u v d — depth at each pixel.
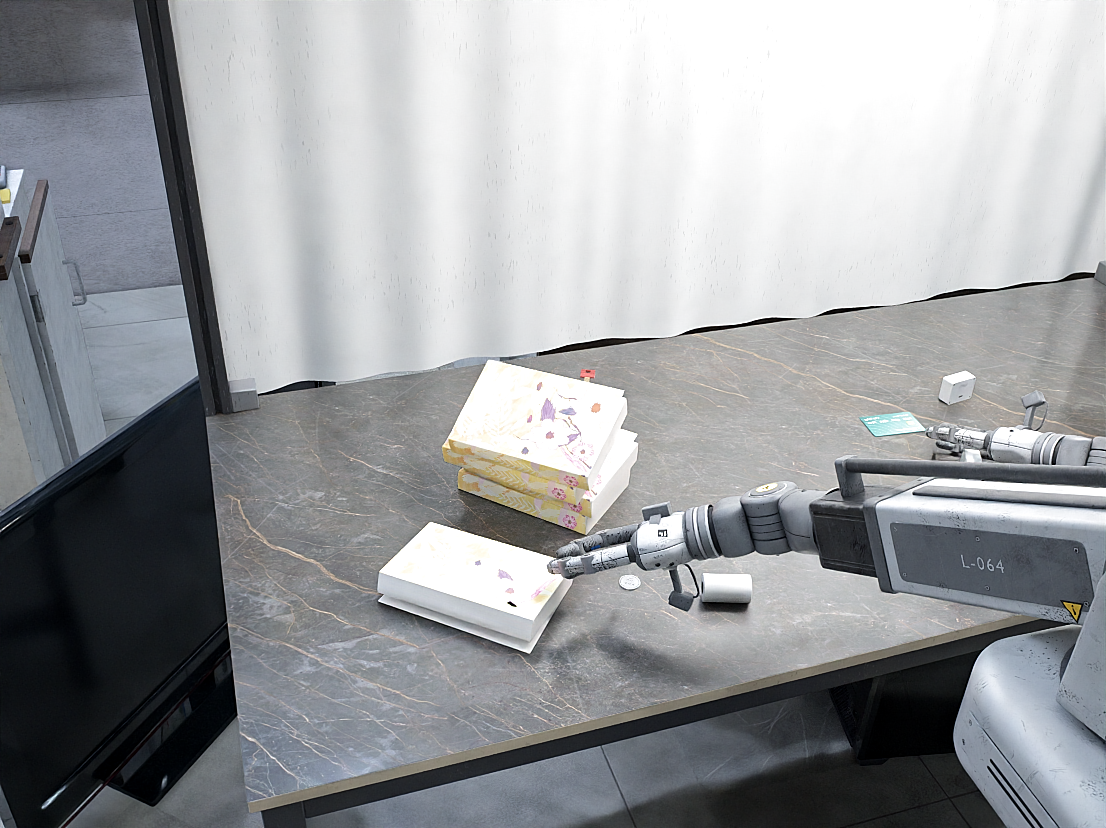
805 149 1.779
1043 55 1.826
